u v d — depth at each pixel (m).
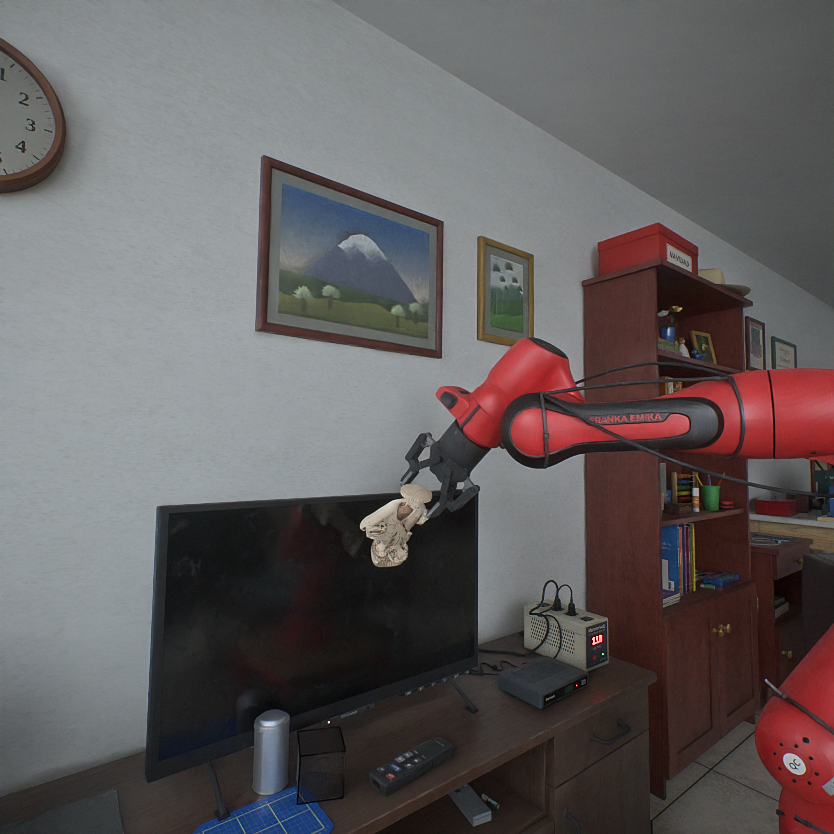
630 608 1.777
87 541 0.970
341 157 1.353
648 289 1.781
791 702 0.588
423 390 1.490
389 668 1.089
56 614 0.936
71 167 0.980
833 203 2.427
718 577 2.092
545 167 1.894
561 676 1.221
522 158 1.814
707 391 0.602
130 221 1.038
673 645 1.700
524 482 1.746
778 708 0.596
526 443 0.649
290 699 0.951
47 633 0.926
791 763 0.562
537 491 1.786
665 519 1.809
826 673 0.593
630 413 0.607
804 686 0.600
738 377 0.614
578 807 1.130
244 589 0.908
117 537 1.000
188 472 1.086
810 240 2.855
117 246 1.022
